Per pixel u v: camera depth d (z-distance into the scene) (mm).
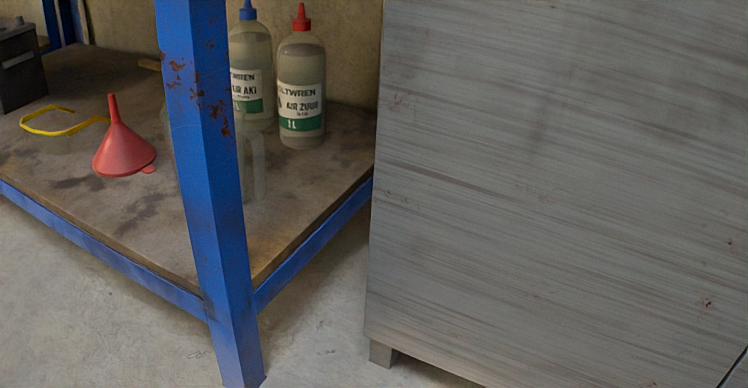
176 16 398
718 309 421
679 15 329
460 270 555
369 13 959
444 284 576
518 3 389
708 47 329
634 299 464
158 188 768
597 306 490
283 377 728
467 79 444
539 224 479
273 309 840
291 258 684
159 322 797
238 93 890
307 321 823
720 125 350
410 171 523
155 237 670
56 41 1438
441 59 447
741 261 389
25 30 956
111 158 786
